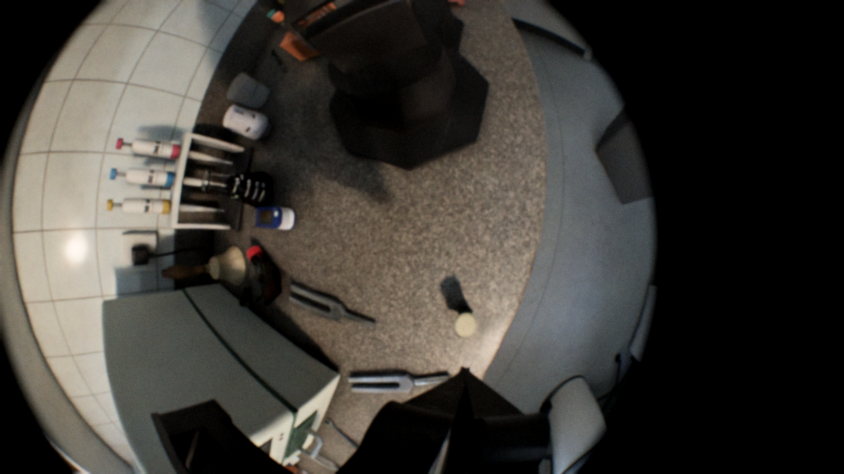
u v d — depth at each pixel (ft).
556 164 1.747
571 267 1.707
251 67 1.247
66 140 0.392
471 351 0.569
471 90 0.479
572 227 1.676
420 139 0.627
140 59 0.567
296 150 1.001
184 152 0.914
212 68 1.048
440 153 0.592
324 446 0.986
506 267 0.508
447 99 0.497
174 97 0.946
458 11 0.378
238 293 1.357
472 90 0.477
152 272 1.229
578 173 1.438
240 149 1.202
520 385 2.105
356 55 0.425
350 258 0.850
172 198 0.977
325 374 0.839
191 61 0.887
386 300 0.766
